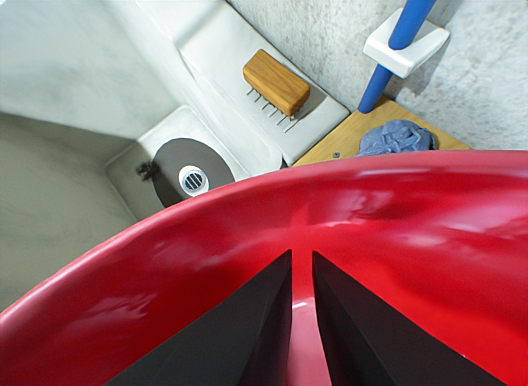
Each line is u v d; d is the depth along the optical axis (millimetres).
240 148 456
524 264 77
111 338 90
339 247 114
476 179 52
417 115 210
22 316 60
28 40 464
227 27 330
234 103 298
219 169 639
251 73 259
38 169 530
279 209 72
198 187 637
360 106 211
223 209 63
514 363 114
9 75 482
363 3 186
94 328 81
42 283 59
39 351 71
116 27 516
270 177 55
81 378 90
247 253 109
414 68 156
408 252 99
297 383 167
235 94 301
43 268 379
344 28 212
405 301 139
